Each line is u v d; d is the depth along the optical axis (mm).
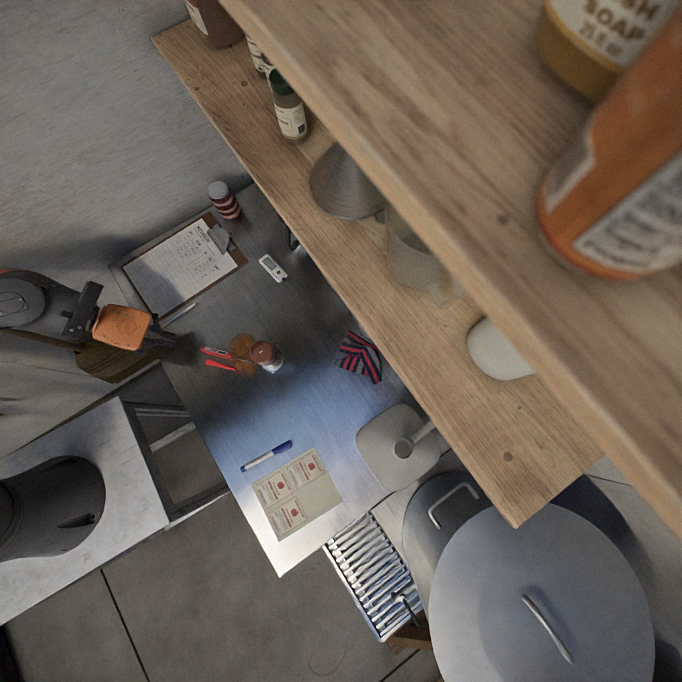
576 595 592
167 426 1784
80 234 952
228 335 984
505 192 175
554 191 142
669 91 90
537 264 164
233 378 950
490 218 171
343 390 937
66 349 1310
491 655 571
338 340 976
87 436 955
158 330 886
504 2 212
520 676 562
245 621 1547
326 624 1540
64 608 1570
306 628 1537
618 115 107
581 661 567
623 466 154
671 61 89
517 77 196
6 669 1462
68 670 1506
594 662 566
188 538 1641
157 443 1630
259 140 605
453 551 619
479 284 168
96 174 846
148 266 1044
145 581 1595
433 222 172
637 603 594
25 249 896
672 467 138
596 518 830
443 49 202
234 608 1561
